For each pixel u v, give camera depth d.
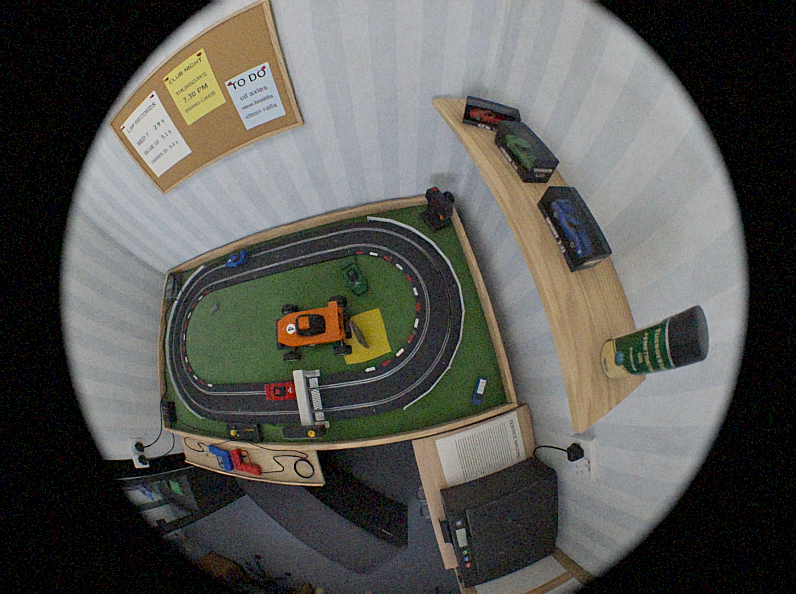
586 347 0.253
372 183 0.825
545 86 0.296
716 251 0.077
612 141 0.215
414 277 0.829
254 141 0.489
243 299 0.810
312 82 0.399
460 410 0.670
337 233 0.902
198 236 0.750
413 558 0.844
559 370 0.512
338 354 0.694
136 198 0.389
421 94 0.507
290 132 0.525
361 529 0.639
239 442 0.564
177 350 0.707
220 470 0.541
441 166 0.806
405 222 0.926
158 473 0.352
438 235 0.903
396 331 0.768
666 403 0.163
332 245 0.882
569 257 0.291
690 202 0.108
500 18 0.250
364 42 0.324
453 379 0.708
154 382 0.614
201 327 0.762
